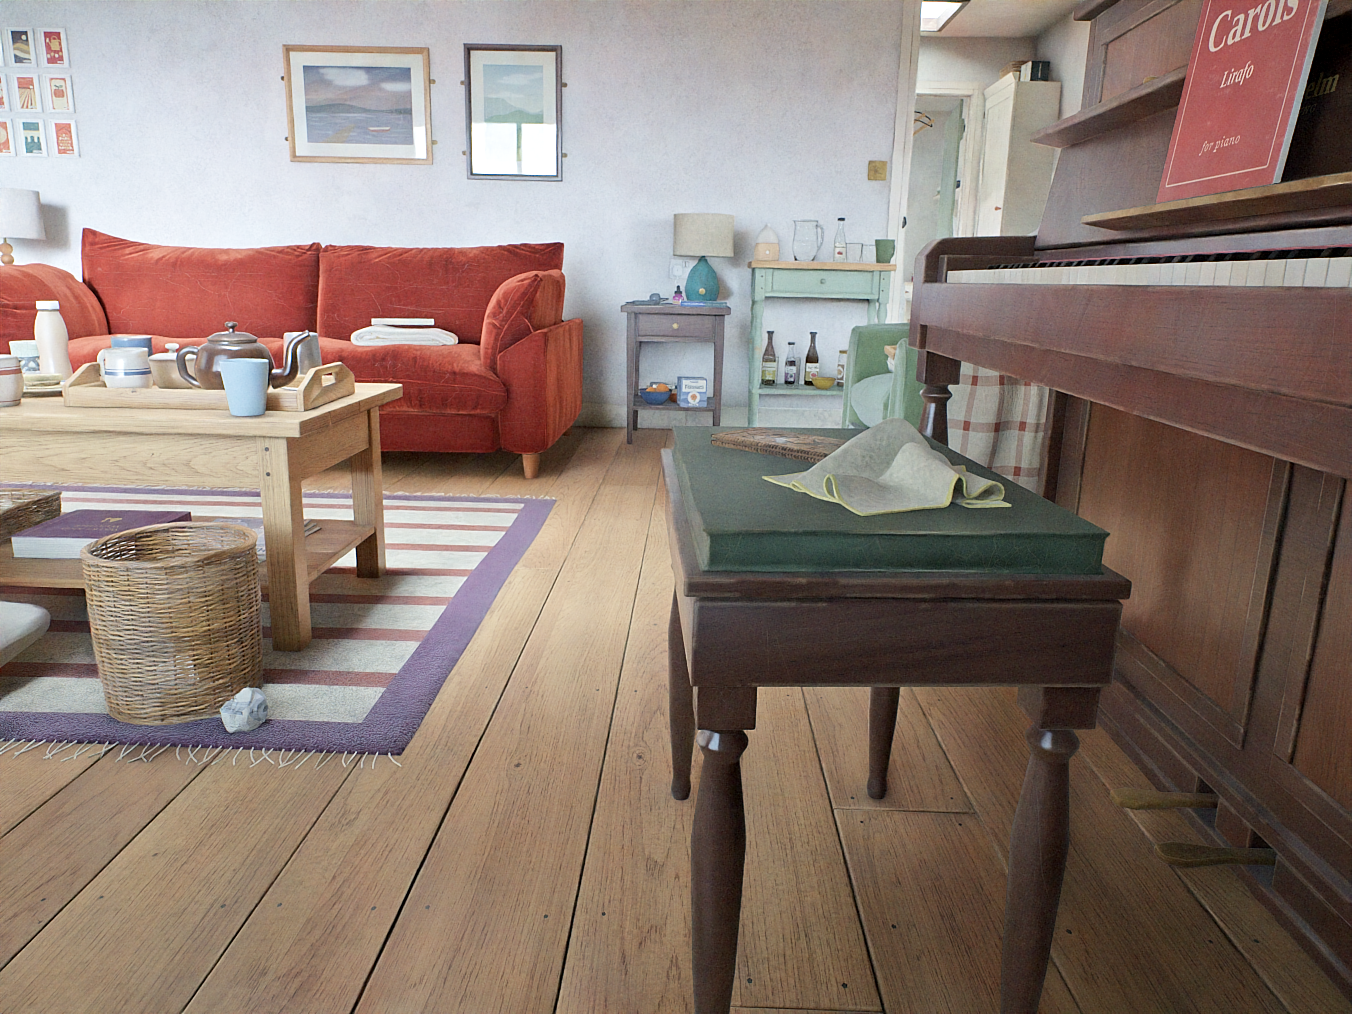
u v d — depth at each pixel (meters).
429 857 1.186
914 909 1.110
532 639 1.906
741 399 4.612
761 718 1.586
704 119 4.323
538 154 4.361
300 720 1.526
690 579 0.718
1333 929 0.960
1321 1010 0.968
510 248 3.954
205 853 1.184
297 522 1.765
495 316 3.319
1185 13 1.287
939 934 1.068
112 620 1.588
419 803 1.306
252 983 0.970
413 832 1.238
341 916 1.074
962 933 1.071
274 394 1.749
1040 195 6.225
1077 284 0.975
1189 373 0.746
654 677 1.738
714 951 0.811
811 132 4.326
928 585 0.728
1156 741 1.330
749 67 4.269
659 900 1.115
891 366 2.619
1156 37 1.368
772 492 0.857
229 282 3.922
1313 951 0.977
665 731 1.532
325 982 0.974
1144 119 1.286
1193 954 1.046
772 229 4.427
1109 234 1.324
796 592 0.724
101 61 4.321
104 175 4.434
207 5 4.256
